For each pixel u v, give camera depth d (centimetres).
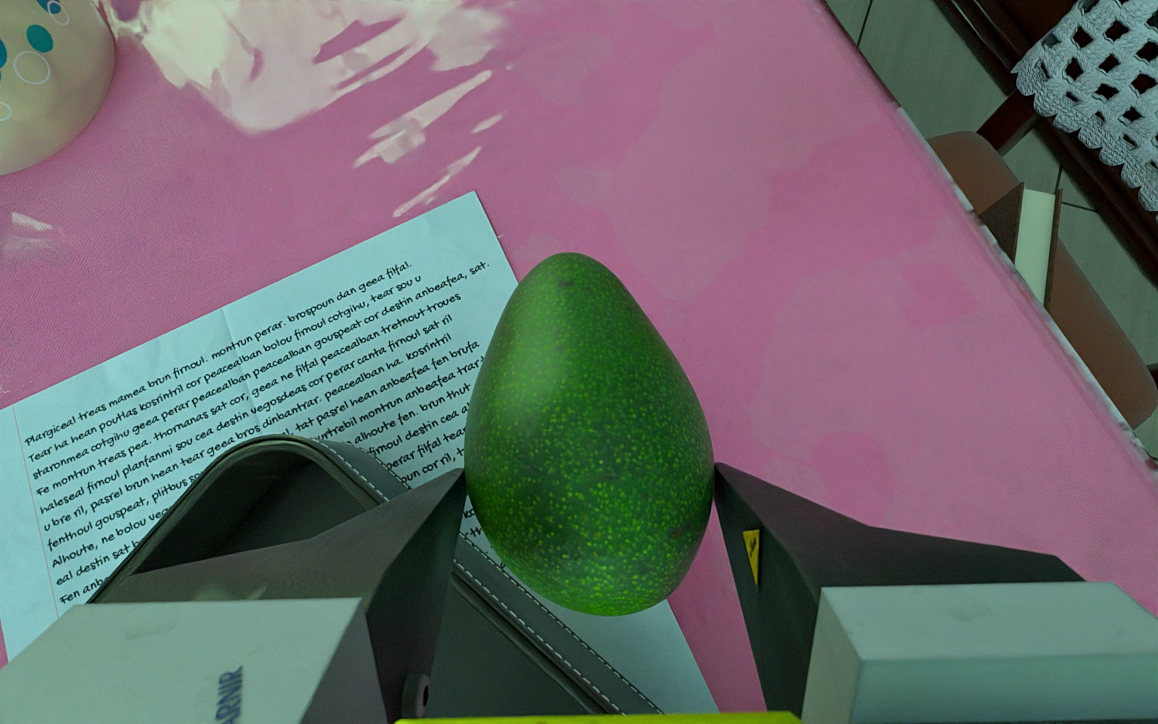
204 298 26.6
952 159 56.9
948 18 112.9
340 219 27.0
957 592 7.1
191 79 29.4
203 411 25.2
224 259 27.0
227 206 27.6
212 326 26.1
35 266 27.7
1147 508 20.2
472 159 27.1
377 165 27.5
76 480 25.0
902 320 22.9
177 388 25.6
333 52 29.1
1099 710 6.4
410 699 8.6
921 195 23.4
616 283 13.6
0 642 23.8
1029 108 55.2
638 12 27.6
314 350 25.5
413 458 24.1
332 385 25.1
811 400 23.2
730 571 22.3
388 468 23.7
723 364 24.0
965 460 21.7
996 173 56.3
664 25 27.2
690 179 25.7
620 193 26.1
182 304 26.6
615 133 26.7
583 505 10.6
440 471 23.9
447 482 12.3
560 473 10.7
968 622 6.6
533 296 13.1
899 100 110.6
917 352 22.6
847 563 7.9
